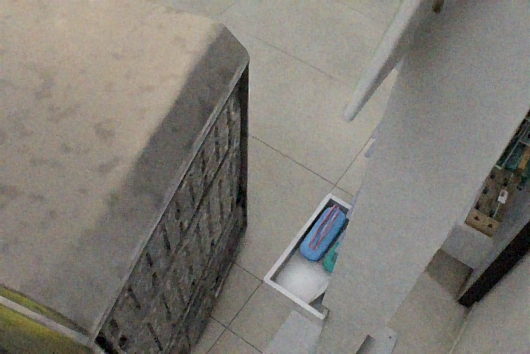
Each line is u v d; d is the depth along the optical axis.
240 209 1.777
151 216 0.981
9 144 0.975
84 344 0.871
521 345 1.010
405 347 1.775
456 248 1.828
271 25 2.628
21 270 0.838
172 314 1.359
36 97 1.041
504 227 1.735
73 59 1.103
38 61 1.097
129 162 0.970
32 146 0.975
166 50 1.126
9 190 0.920
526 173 1.763
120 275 0.918
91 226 0.896
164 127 1.034
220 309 1.824
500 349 1.145
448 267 1.946
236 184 1.665
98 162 0.961
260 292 1.865
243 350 1.749
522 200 1.798
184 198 1.157
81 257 0.871
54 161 0.958
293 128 2.272
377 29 2.652
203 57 1.133
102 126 1.007
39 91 1.050
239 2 2.718
